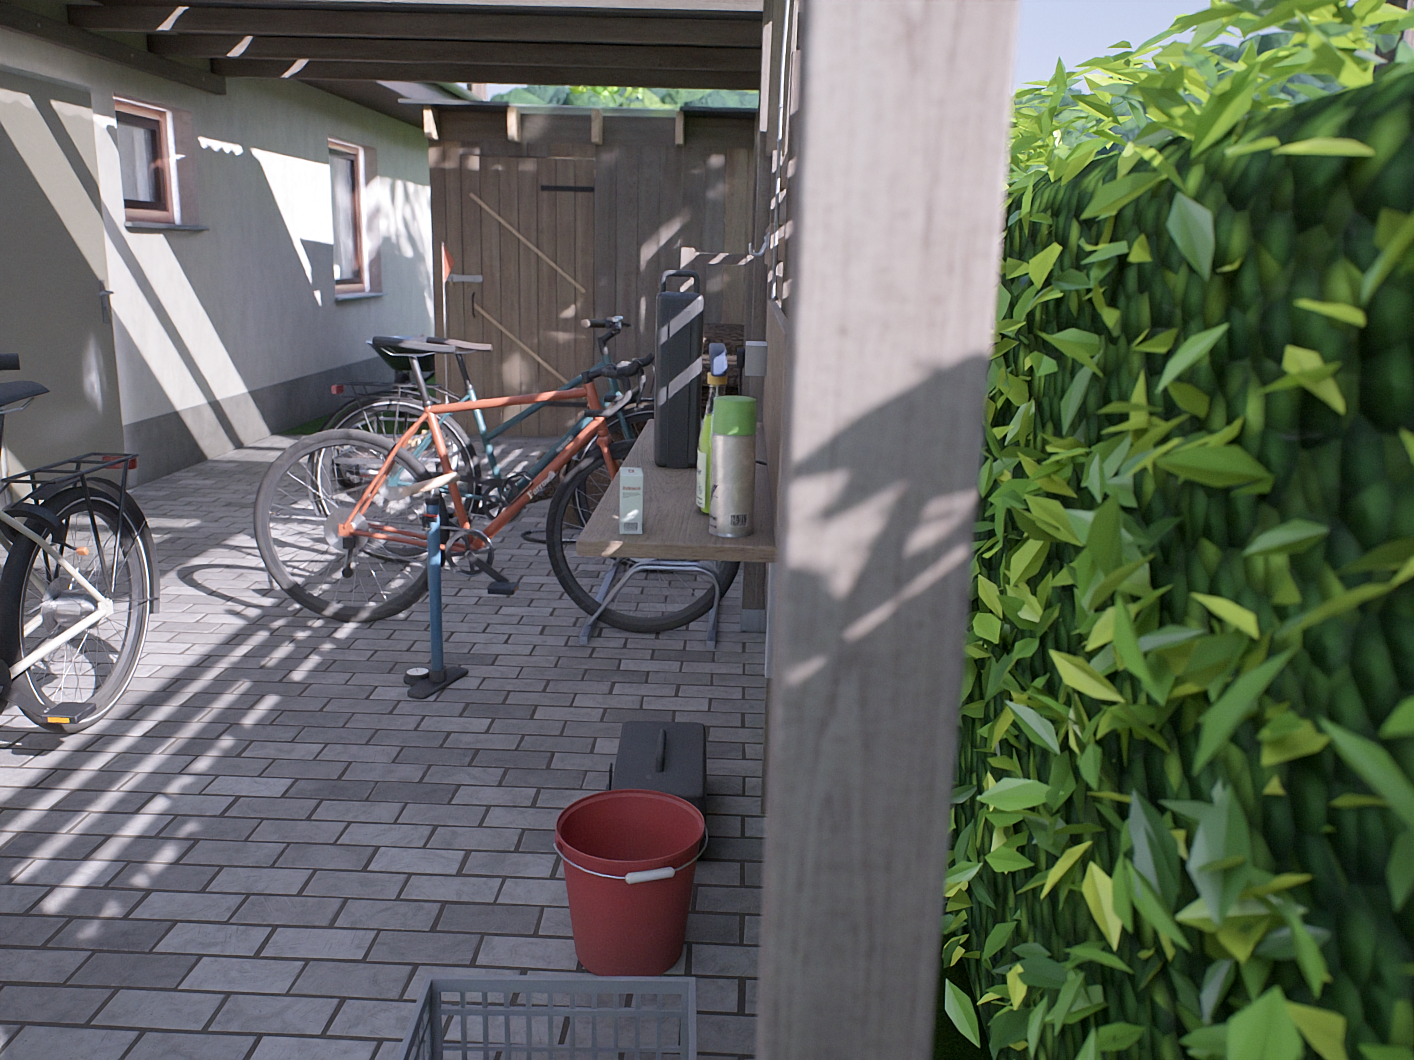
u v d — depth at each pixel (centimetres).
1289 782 88.1
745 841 262.7
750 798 283.7
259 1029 195.3
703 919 231.4
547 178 762.0
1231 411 100.8
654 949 209.4
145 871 243.2
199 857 249.2
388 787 283.6
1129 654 94.7
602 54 609.9
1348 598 68.7
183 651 374.2
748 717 333.5
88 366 567.3
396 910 231.3
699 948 221.7
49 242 532.2
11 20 493.4
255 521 399.1
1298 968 85.8
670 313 210.2
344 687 347.1
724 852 257.6
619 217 766.6
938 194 60.3
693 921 230.6
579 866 205.1
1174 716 111.4
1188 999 104.7
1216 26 131.5
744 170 757.1
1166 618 114.3
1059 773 144.2
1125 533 106.5
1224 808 83.7
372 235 1018.3
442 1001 204.1
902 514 64.4
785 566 65.5
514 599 439.2
